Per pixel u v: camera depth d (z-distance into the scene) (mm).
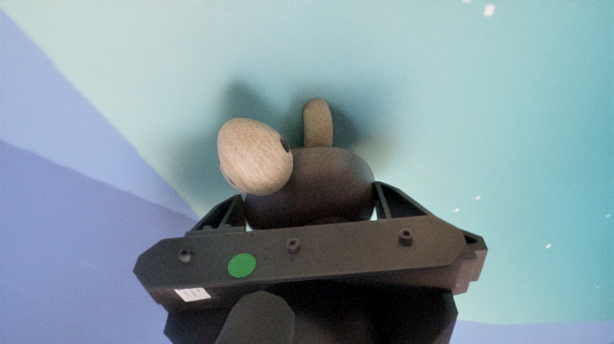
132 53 163
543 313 488
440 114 227
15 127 171
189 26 162
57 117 173
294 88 193
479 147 254
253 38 171
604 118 265
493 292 408
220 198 229
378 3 174
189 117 189
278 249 128
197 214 233
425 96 215
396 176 253
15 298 243
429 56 199
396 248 122
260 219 185
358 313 132
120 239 231
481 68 212
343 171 180
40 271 232
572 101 246
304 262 123
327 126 193
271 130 154
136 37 159
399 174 252
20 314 254
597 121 265
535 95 235
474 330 467
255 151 146
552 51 216
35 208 202
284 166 154
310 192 174
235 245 131
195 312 150
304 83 192
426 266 116
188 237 137
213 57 173
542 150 272
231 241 133
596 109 257
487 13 191
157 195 216
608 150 291
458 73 211
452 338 467
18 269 227
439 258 117
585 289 469
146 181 208
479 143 251
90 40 156
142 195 213
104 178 200
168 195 218
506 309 448
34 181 192
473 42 200
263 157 147
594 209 345
